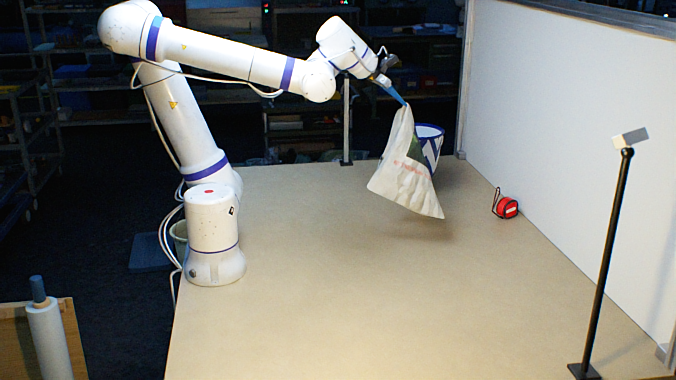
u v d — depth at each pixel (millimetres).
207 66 1682
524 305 1762
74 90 5449
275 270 1949
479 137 2736
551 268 1960
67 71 5892
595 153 1826
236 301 1783
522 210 2345
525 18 2222
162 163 4900
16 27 7645
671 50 1475
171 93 1827
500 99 2484
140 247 3494
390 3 8168
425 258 2022
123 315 2922
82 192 4340
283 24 8637
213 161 1922
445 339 1613
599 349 1573
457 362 1525
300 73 1698
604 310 1738
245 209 2389
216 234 1813
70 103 6015
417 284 1870
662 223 1546
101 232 3749
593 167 1841
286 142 4848
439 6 8911
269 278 1903
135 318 2899
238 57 1670
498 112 2512
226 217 1814
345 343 1597
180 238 3114
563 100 1991
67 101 6003
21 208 3666
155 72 1795
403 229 2223
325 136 5037
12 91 3669
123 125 5898
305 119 4884
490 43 2550
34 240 3650
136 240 3575
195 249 1841
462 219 2302
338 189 2578
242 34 7493
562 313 1724
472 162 2841
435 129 2499
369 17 8802
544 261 2002
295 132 4519
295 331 1646
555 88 2038
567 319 1697
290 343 1597
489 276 1914
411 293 1822
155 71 1794
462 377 1473
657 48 1524
